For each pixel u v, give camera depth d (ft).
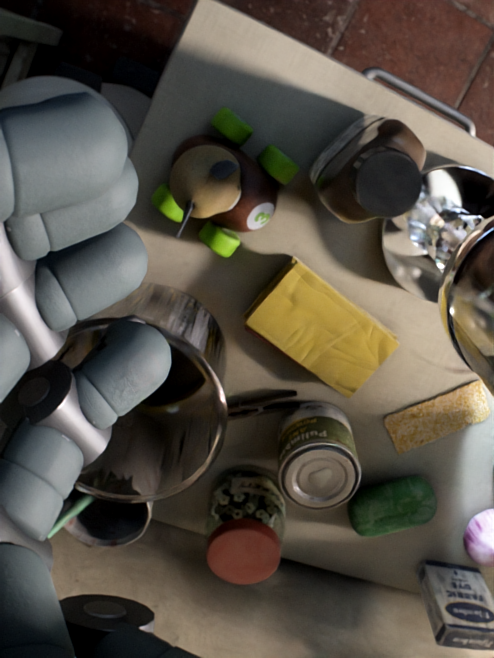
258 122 1.515
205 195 1.289
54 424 0.360
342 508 2.002
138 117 3.152
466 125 1.930
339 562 2.084
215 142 1.424
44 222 0.287
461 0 4.103
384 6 4.016
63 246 0.308
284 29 3.939
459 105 4.388
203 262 1.616
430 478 2.031
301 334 1.672
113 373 0.386
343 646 1.829
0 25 2.724
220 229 1.509
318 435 1.653
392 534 2.086
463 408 1.949
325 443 1.620
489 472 2.074
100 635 0.333
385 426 1.912
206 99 1.466
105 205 0.304
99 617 0.350
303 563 2.107
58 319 0.350
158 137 1.474
